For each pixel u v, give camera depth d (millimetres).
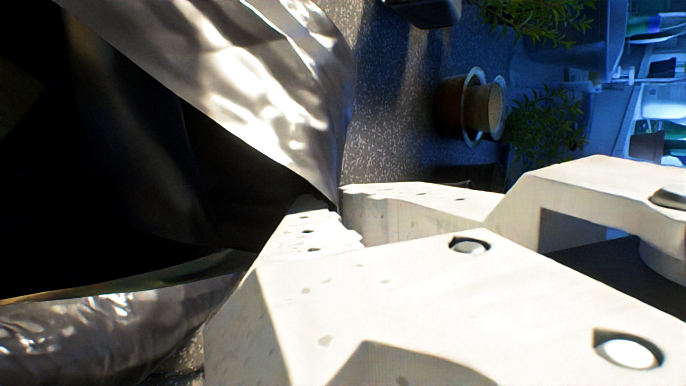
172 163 105
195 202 106
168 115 109
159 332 248
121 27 91
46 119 179
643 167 64
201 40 99
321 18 126
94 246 120
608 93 1571
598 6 802
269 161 142
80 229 128
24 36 143
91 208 136
